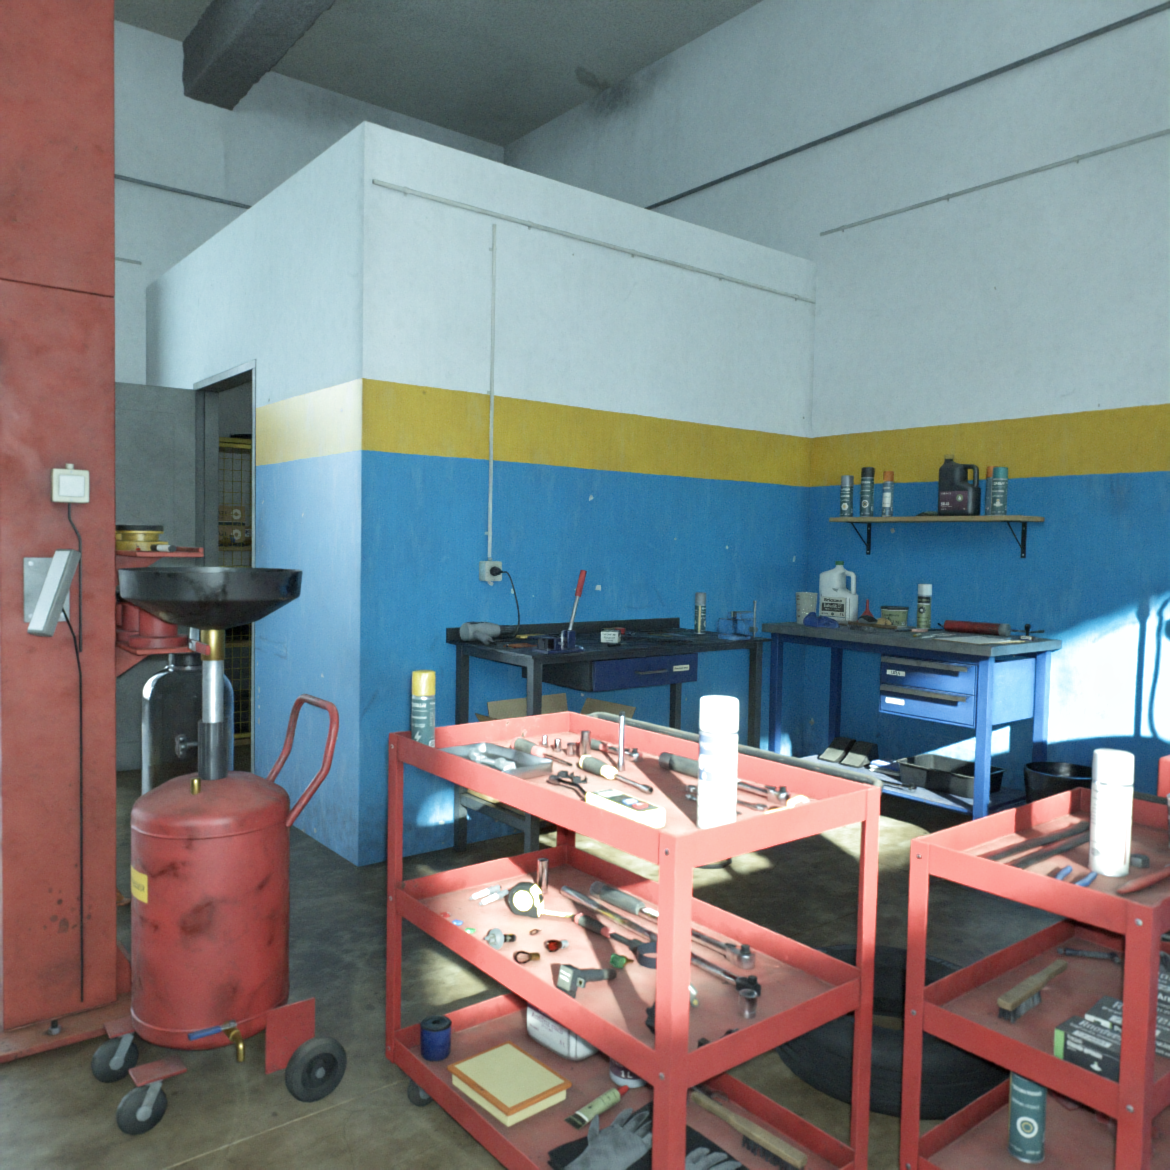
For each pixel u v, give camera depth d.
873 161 4.908
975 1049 1.628
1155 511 3.886
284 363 4.190
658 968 1.408
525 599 4.097
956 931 3.155
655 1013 1.556
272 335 4.299
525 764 2.007
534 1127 1.861
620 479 4.397
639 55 6.109
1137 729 3.949
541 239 4.060
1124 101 3.959
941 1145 1.817
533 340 4.059
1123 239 3.968
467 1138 2.011
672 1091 1.394
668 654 3.846
